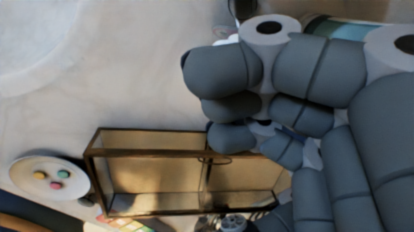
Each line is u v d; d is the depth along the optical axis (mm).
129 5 175
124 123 249
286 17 76
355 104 57
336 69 60
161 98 235
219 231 109
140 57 203
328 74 61
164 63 210
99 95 223
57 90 213
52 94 215
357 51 57
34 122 233
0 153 254
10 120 228
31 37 251
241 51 70
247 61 71
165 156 225
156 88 226
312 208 94
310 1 191
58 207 333
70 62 198
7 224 380
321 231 87
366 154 50
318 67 63
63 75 205
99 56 198
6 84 205
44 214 437
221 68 70
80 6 174
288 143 113
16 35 252
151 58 205
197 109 250
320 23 167
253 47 70
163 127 261
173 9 181
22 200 414
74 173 286
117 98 228
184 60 82
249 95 97
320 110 87
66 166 275
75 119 237
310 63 63
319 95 67
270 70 74
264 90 83
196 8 183
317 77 63
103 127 249
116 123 248
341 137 79
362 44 57
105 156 214
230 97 96
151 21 185
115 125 250
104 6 173
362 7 189
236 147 118
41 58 203
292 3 190
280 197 137
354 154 72
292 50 65
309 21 182
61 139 252
